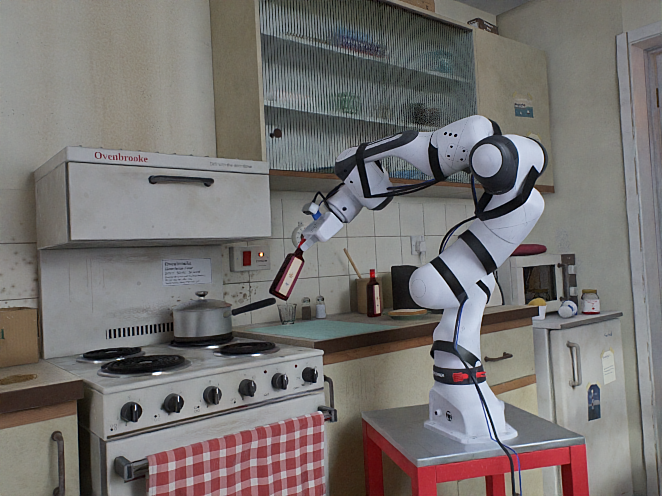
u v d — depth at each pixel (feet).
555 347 7.159
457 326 4.278
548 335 7.277
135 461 3.580
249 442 4.045
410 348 5.841
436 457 3.721
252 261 6.464
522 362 7.056
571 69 8.876
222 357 4.638
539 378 7.345
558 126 9.065
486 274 4.182
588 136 8.683
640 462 8.194
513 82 8.434
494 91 8.126
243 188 5.183
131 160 4.558
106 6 5.755
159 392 3.890
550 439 3.955
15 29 5.230
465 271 4.151
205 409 4.091
